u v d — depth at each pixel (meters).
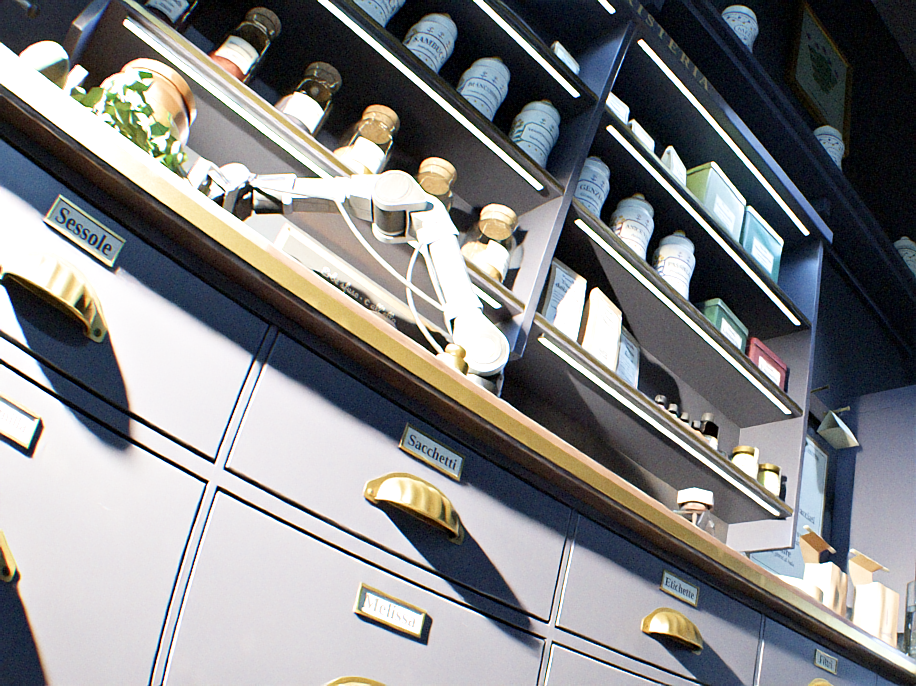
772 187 2.245
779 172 2.227
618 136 1.697
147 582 0.481
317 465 0.628
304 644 0.588
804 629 1.252
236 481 0.560
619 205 1.808
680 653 0.994
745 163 2.170
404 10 1.403
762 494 1.936
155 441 0.503
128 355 0.488
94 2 0.707
